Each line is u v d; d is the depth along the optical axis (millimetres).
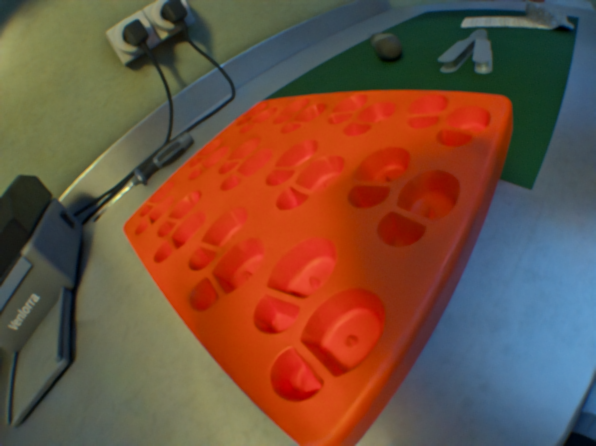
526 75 171
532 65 179
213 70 476
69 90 342
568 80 145
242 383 84
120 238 264
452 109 141
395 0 682
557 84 147
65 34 294
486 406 64
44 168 357
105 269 233
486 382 69
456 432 63
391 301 84
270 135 212
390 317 81
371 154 142
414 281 85
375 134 153
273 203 146
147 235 188
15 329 187
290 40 540
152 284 180
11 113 282
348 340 90
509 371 67
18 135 305
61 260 230
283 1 509
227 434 90
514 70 183
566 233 85
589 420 186
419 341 79
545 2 491
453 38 290
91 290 219
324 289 98
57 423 118
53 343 167
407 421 72
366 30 496
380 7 639
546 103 139
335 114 192
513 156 125
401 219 107
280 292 105
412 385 80
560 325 66
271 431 86
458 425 64
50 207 279
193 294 126
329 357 91
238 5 461
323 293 97
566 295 71
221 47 481
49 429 116
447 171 111
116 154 424
